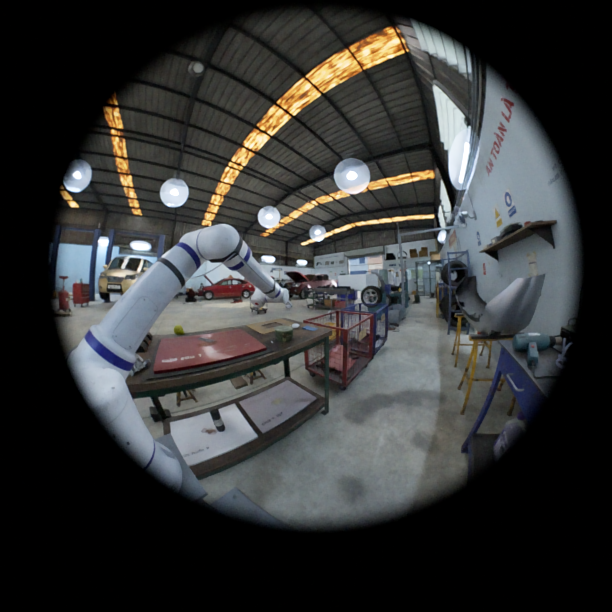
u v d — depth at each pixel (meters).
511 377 0.210
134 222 6.060
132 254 6.048
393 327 3.054
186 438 0.356
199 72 1.035
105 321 0.138
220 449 0.380
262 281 0.660
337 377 1.364
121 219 5.186
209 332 0.846
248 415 0.734
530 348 0.178
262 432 0.591
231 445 0.433
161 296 0.298
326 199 9.628
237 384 1.232
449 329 2.166
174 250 0.376
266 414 0.759
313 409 0.866
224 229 0.444
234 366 0.506
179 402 0.716
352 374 1.397
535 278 0.308
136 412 0.081
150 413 0.419
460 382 0.840
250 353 0.619
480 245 1.722
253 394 0.989
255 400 0.899
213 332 0.859
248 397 0.938
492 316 0.534
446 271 2.520
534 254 0.476
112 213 4.502
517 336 0.263
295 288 9.278
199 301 6.941
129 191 4.173
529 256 0.545
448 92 0.889
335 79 2.035
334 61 1.515
